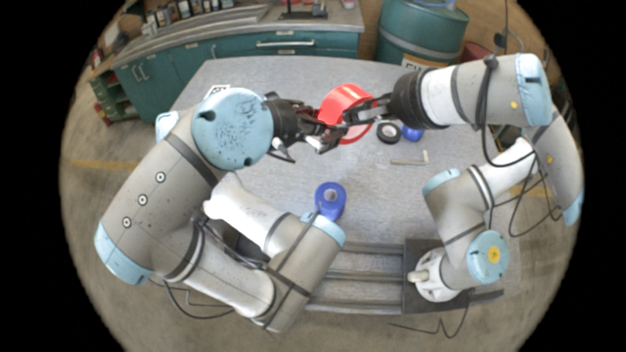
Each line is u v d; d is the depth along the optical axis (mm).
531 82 106
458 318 1080
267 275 261
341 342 1060
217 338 1033
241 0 1362
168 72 1297
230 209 339
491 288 445
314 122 349
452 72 181
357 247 503
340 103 384
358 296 464
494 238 293
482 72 146
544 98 98
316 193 515
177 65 1256
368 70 879
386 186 606
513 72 116
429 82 208
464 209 332
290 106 313
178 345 960
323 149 333
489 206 325
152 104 1564
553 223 1343
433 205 377
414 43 1064
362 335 1079
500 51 1422
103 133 1915
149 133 1851
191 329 1040
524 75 106
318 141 332
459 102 179
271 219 319
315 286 290
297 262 281
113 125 1969
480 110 162
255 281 231
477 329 1013
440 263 392
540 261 1181
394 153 661
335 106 388
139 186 125
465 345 966
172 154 140
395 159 650
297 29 1065
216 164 153
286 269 276
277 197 588
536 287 1065
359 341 1060
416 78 220
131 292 1092
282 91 801
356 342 1058
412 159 651
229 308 1142
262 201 352
